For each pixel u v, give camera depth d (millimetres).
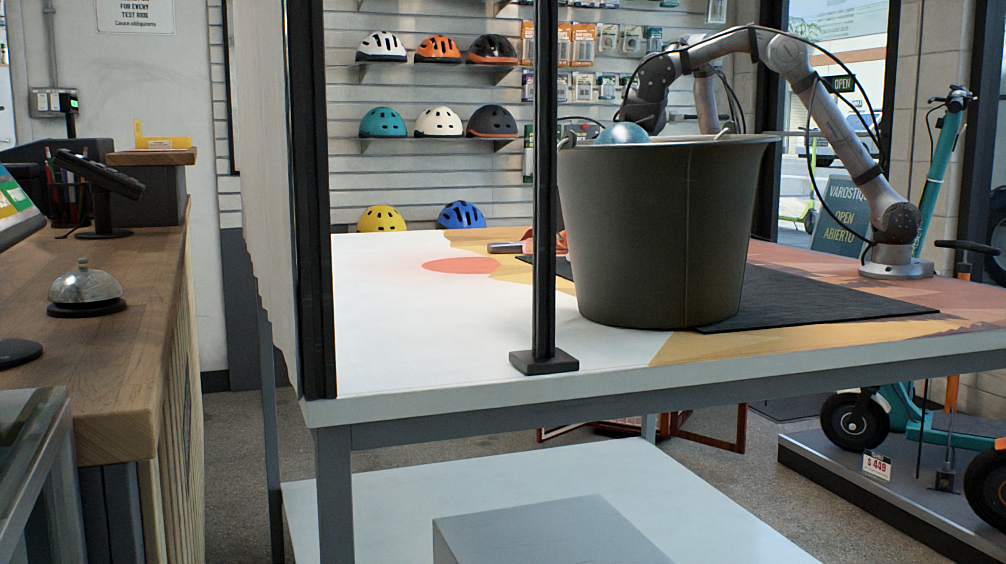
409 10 3644
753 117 4183
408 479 2174
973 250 2759
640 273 1037
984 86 2981
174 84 3389
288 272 809
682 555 1777
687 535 1866
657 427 3043
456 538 1498
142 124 3373
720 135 1204
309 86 743
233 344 3624
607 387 888
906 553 2229
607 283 1066
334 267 1573
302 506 2014
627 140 1143
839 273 1500
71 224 1786
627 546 1467
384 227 3479
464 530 1528
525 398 858
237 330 3620
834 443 2704
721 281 1054
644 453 2350
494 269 1547
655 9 4043
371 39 3386
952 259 3132
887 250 1447
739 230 1053
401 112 3707
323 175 754
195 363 2375
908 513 2321
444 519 1572
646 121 1499
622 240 1033
